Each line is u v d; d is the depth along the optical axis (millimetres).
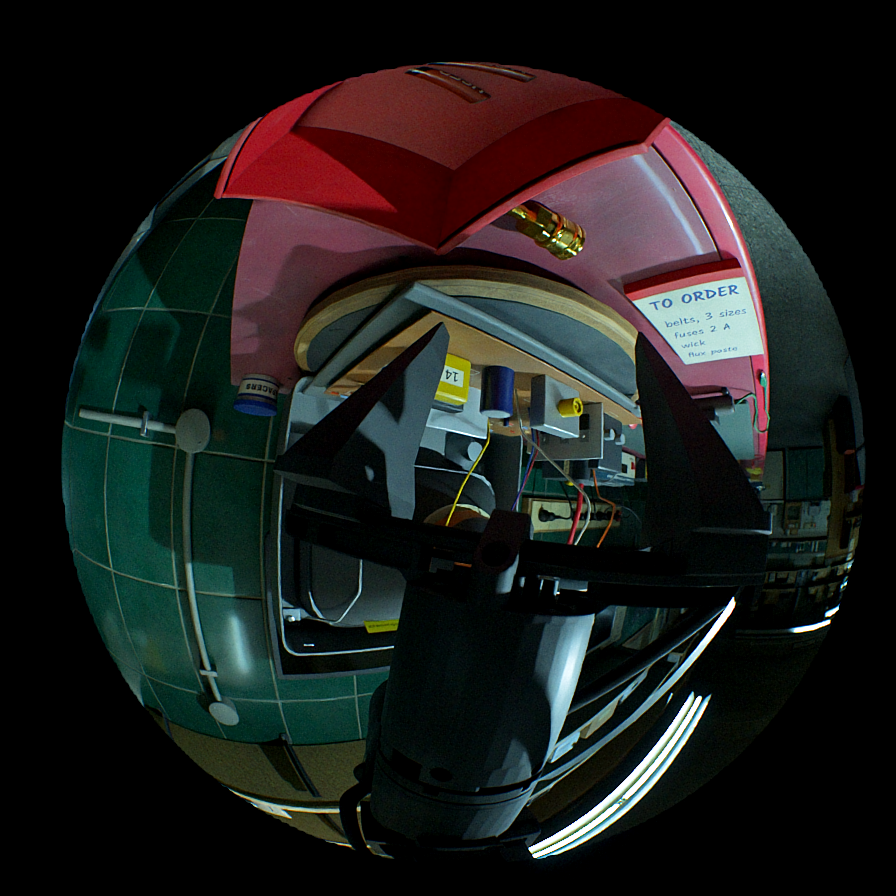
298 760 417
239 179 54
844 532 1047
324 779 384
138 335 338
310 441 96
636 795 573
